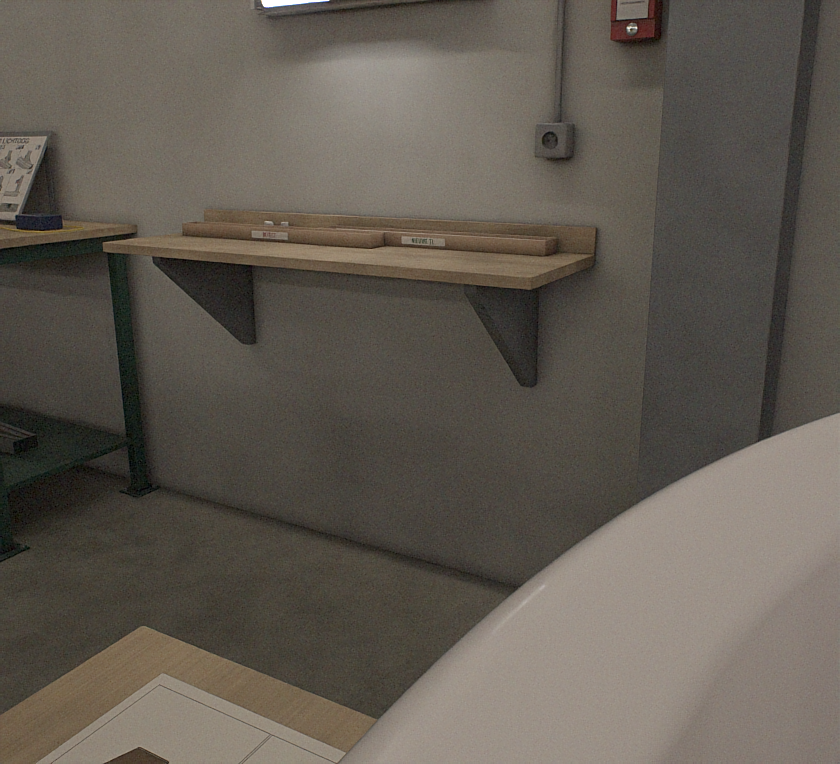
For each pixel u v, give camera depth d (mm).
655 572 55
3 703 1730
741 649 54
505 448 2094
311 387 2373
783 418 1736
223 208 2386
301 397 2401
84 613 2061
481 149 1941
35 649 1914
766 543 62
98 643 1937
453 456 2180
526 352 1924
